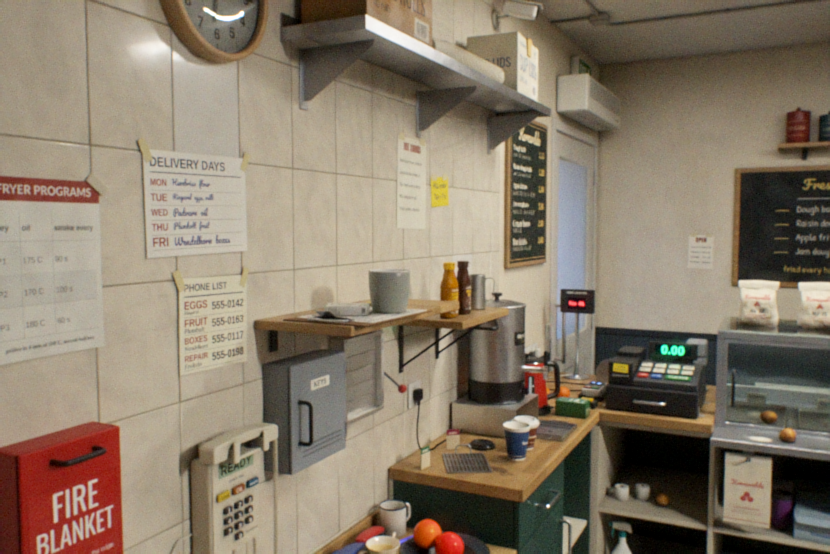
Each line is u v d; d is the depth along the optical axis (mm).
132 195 1377
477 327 2662
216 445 1479
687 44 4263
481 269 3003
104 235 1323
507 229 3222
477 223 2947
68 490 1185
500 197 3179
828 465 3252
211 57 1520
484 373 2703
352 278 2097
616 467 3422
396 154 2312
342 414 1911
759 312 2965
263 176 1723
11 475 1119
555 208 3965
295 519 1882
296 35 1742
